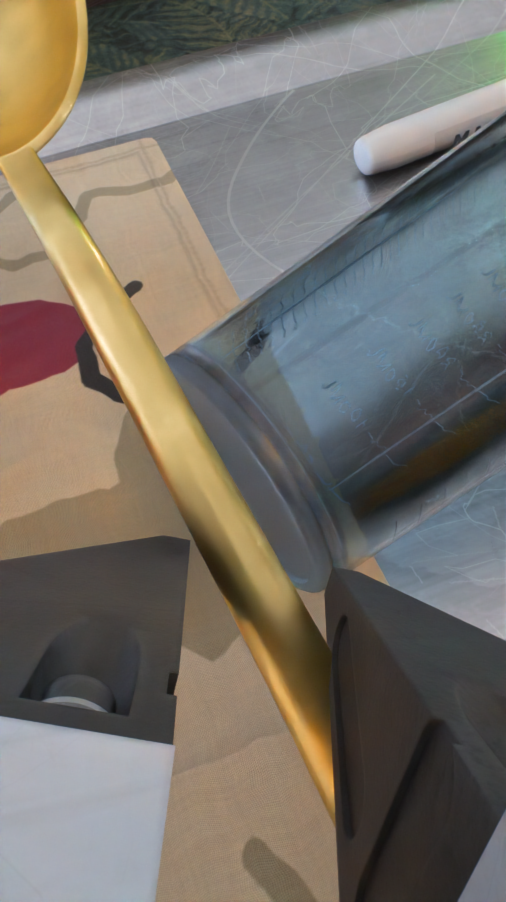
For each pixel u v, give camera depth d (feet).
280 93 0.997
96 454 0.669
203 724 0.524
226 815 0.489
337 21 1.038
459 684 0.240
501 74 0.982
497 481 0.624
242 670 0.543
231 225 0.845
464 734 0.201
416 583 0.576
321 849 0.474
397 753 0.231
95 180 0.910
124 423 0.687
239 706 0.528
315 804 0.489
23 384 0.724
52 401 0.709
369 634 0.287
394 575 0.582
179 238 0.834
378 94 0.977
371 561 0.585
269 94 0.997
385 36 1.027
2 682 0.176
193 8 7.735
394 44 1.028
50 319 0.772
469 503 0.614
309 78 1.007
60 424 0.692
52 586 0.254
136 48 7.338
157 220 0.856
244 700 0.530
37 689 0.193
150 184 0.897
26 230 0.861
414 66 1.010
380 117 0.946
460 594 0.569
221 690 0.536
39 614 0.226
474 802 0.175
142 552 0.325
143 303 0.777
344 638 0.334
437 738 0.210
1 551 0.618
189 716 0.528
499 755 0.218
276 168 0.901
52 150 0.957
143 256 0.821
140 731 0.166
